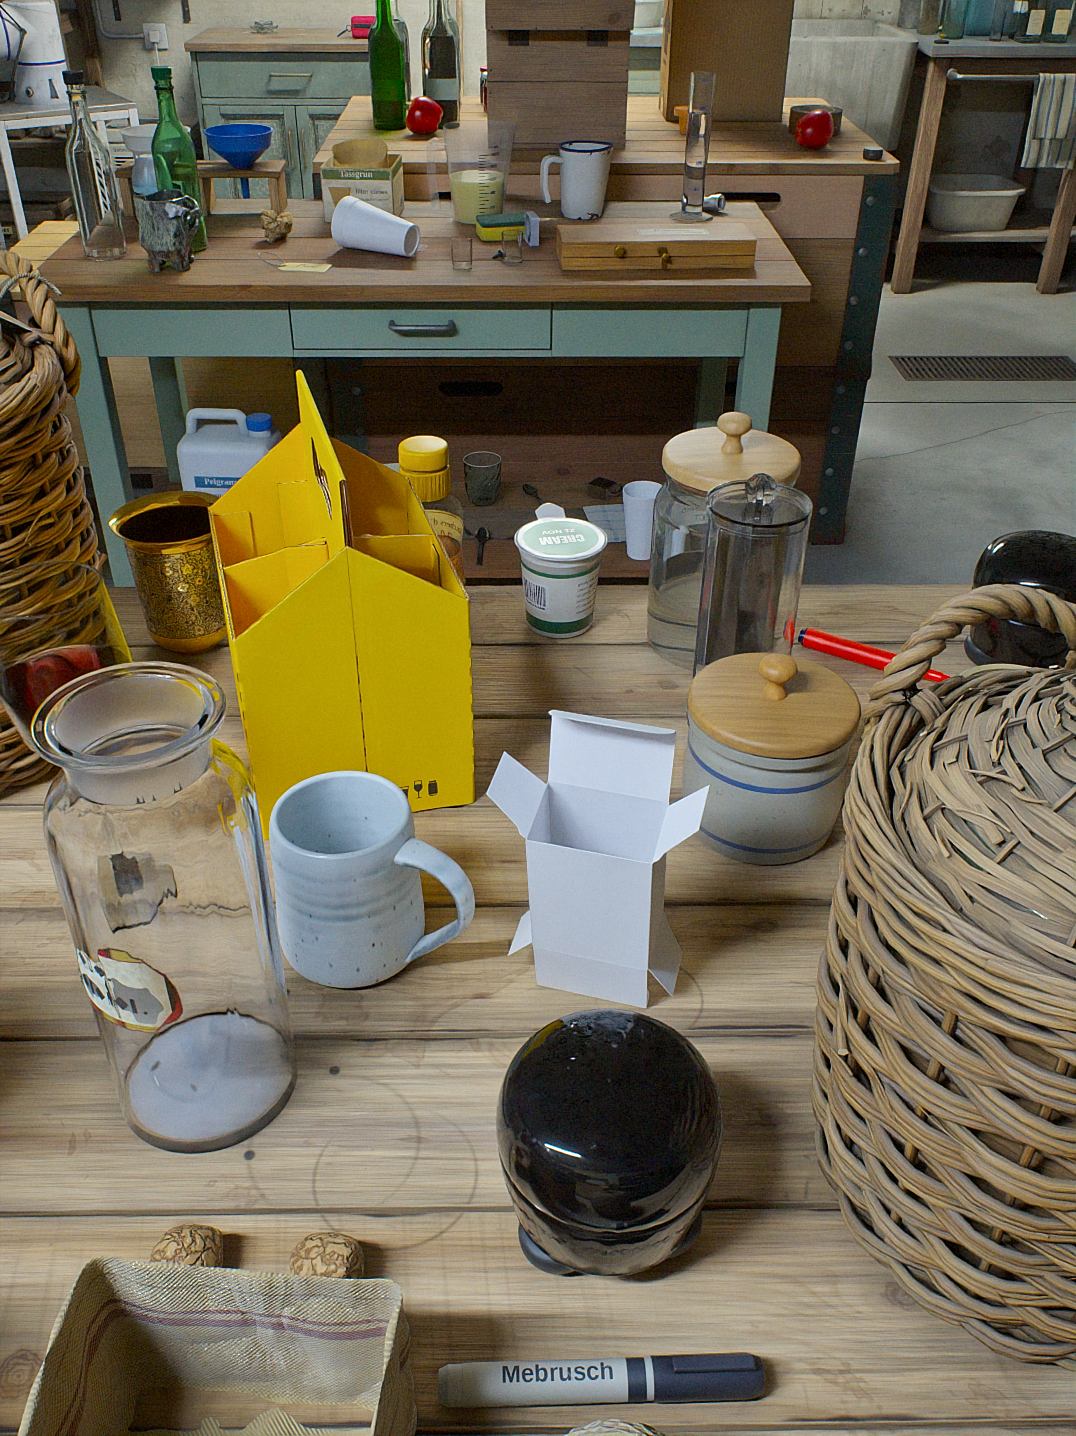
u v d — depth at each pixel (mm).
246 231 2312
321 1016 687
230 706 933
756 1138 624
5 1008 690
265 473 864
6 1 3910
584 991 697
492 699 942
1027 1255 474
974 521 3139
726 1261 569
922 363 4083
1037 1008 410
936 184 4896
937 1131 471
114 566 2362
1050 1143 435
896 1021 475
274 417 2966
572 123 2619
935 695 536
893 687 536
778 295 2058
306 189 4622
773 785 748
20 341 787
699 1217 566
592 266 2112
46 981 707
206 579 949
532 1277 562
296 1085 649
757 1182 603
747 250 2114
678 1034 555
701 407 2697
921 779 487
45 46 3958
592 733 625
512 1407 516
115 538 2329
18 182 4996
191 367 2894
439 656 767
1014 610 546
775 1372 528
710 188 2564
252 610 817
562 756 636
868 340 2747
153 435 2987
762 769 745
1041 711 469
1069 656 570
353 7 4667
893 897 451
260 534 888
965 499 3244
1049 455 3482
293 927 683
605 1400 510
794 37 4227
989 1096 444
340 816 723
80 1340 467
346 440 2860
